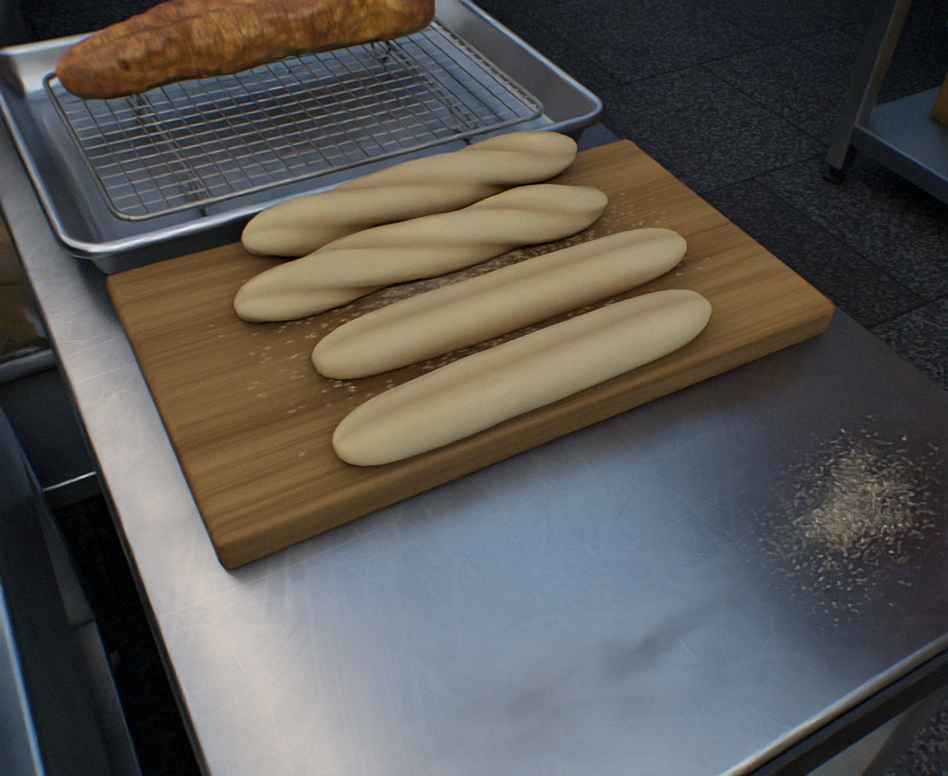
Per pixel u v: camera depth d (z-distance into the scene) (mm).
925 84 1960
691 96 1892
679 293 413
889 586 351
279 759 296
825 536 367
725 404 418
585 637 331
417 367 399
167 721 917
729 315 432
